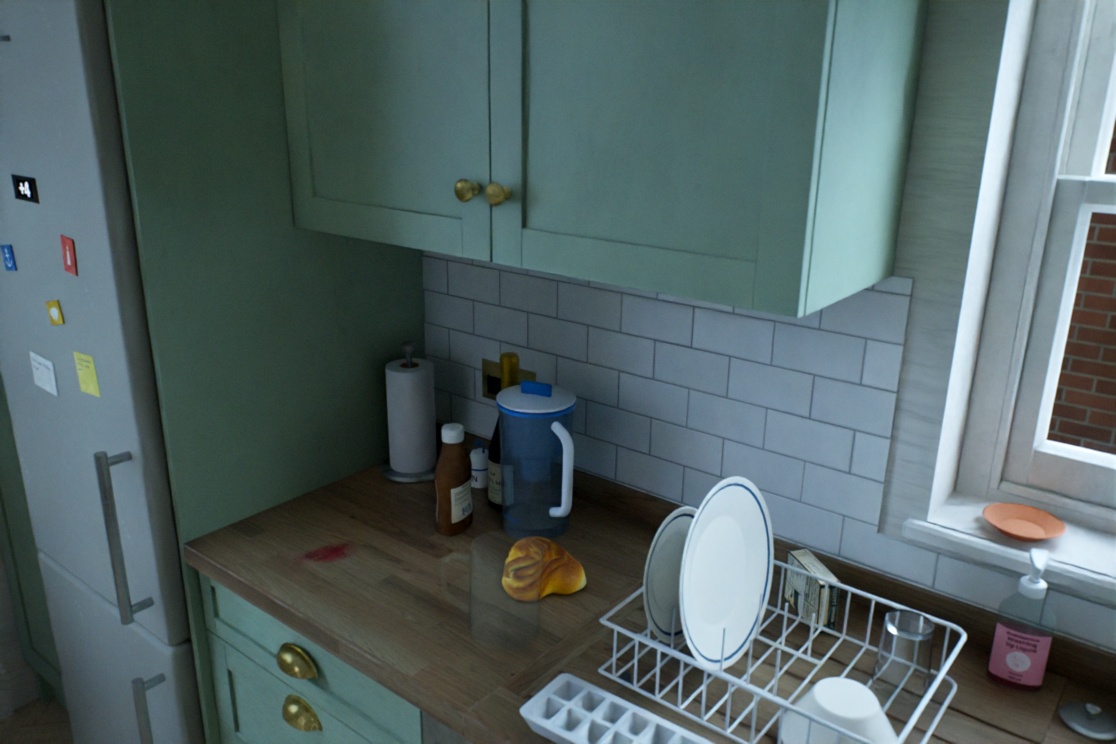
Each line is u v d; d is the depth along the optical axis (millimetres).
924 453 1346
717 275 1123
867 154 1132
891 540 1405
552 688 1198
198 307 1549
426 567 1549
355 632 1368
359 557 1579
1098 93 1266
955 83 1198
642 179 1168
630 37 1129
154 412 1561
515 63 1244
